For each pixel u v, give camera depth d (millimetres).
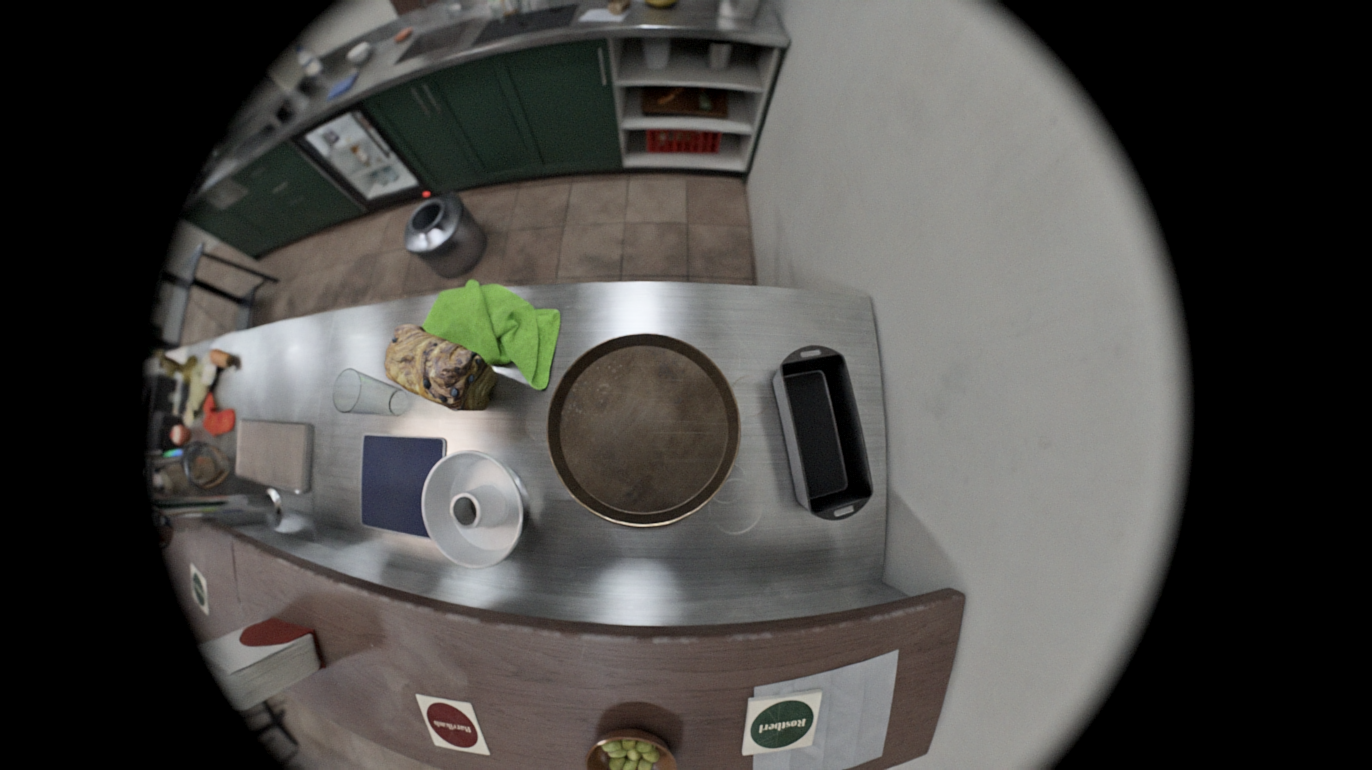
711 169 1641
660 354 600
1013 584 281
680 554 555
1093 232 172
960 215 371
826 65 642
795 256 1089
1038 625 226
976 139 296
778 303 621
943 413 456
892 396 601
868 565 554
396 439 568
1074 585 195
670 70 1080
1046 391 265
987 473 357
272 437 540
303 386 584
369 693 301
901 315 560
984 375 368
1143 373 141
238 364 589
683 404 588
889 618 335
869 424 591
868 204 619
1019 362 305
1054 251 229
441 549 480
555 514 561
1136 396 150
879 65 444
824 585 549
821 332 615
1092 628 157
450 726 300
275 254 1632
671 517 548
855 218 683
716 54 995
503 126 1206
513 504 560
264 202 1109
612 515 549
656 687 322
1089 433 205
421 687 309
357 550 536
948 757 275
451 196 1319
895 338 585
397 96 882
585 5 817
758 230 1524
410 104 946
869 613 348
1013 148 242
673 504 564
